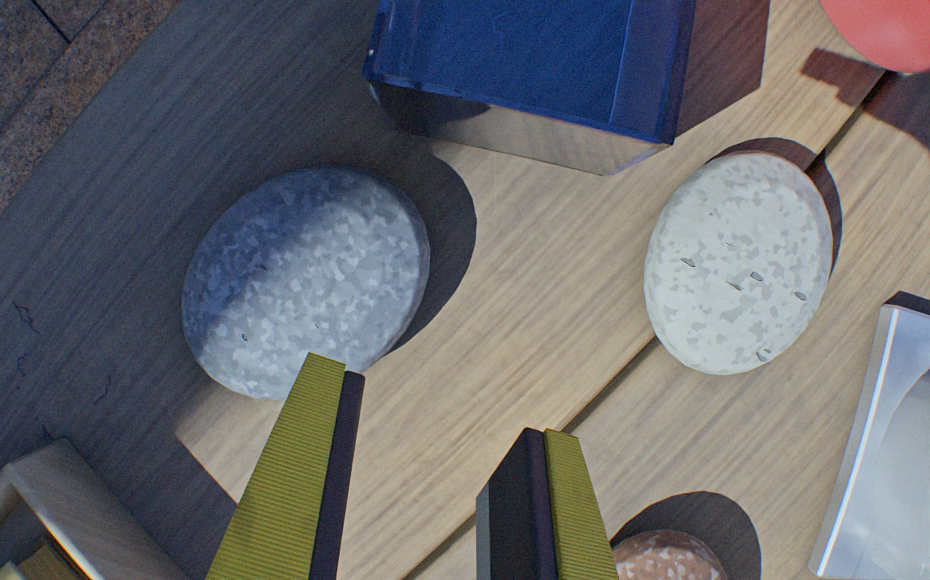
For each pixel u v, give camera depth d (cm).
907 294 25.4
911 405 23.5
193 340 23.1
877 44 22.5
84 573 25.6
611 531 25.9
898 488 22.4
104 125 25.4
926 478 20.7
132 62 25.3
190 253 25.6
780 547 25.9
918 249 25.3
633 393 25.7
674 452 25.8
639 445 25.8
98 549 22.6
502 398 25.7
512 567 5.6
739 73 25.1
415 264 23.1
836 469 25.8
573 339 25.6
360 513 26.0
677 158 25.3
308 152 25.4
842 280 25.4
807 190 22.8
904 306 25.5
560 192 25.4
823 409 25.7
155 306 25.7
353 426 5.7
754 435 25.7
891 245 25.4
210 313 22.5
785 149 25.2
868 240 25.4
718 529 25.9
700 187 23.0
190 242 25.6
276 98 25.3
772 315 22.5
